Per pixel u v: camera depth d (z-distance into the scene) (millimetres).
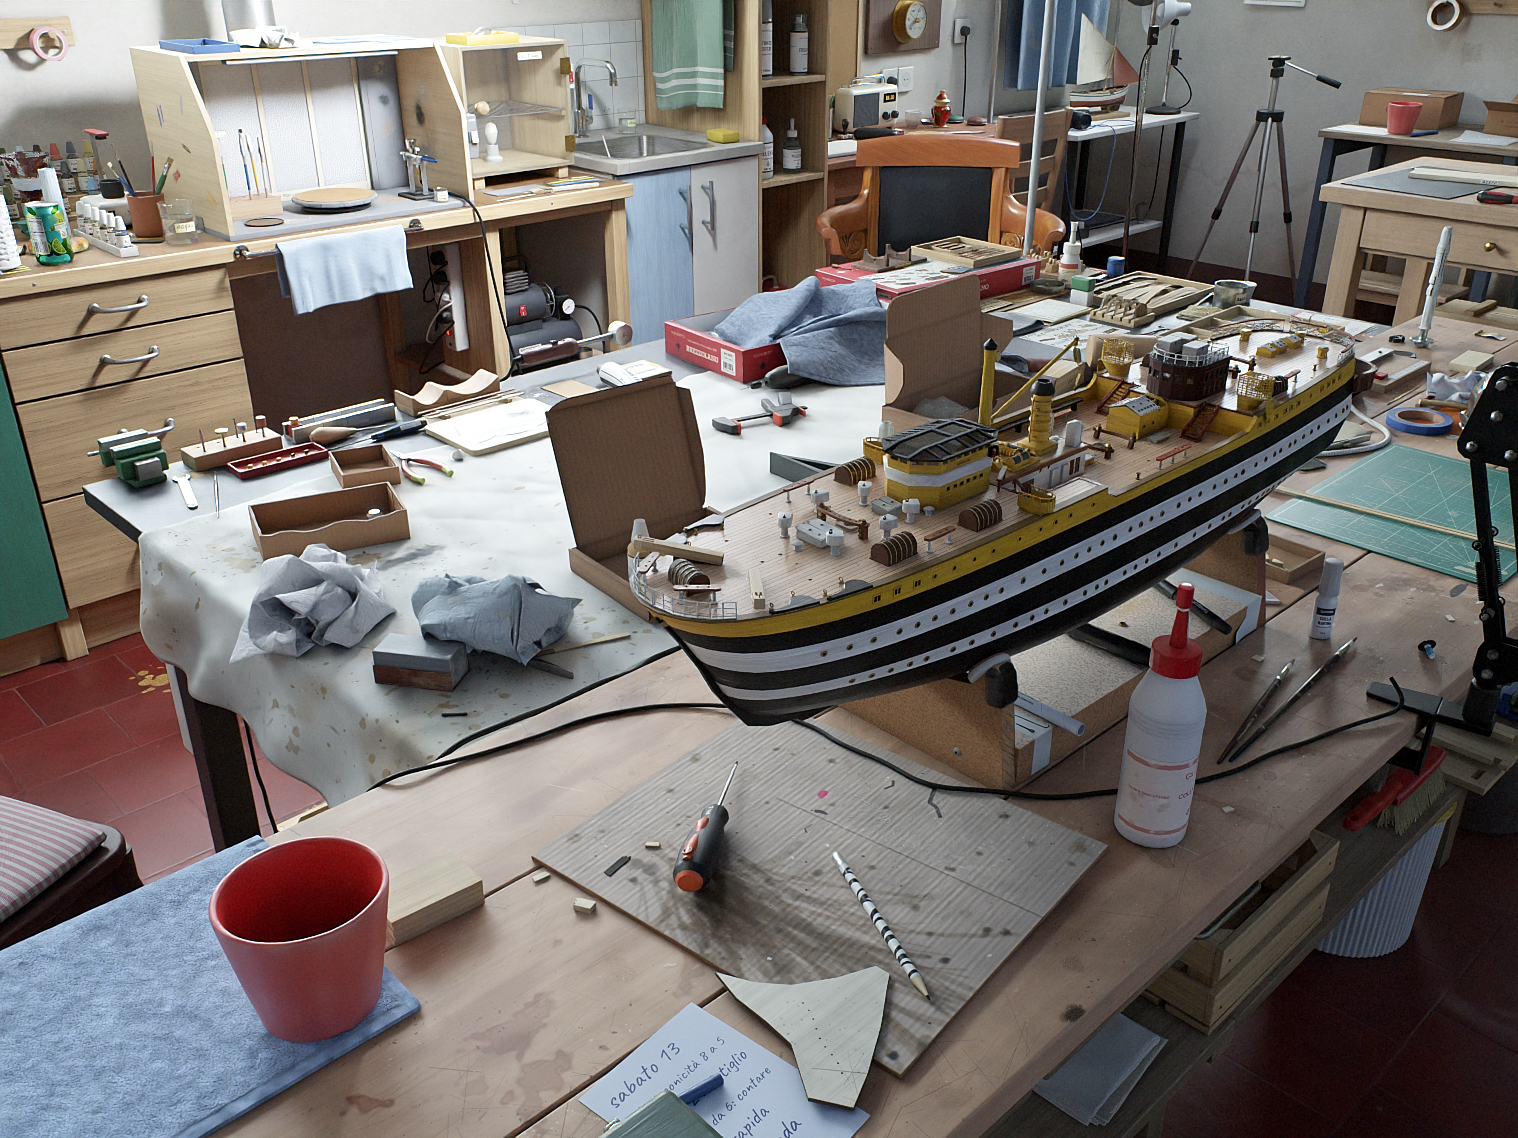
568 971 924
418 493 1742
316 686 1336
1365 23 4947
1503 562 1505
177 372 2802
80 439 2707
